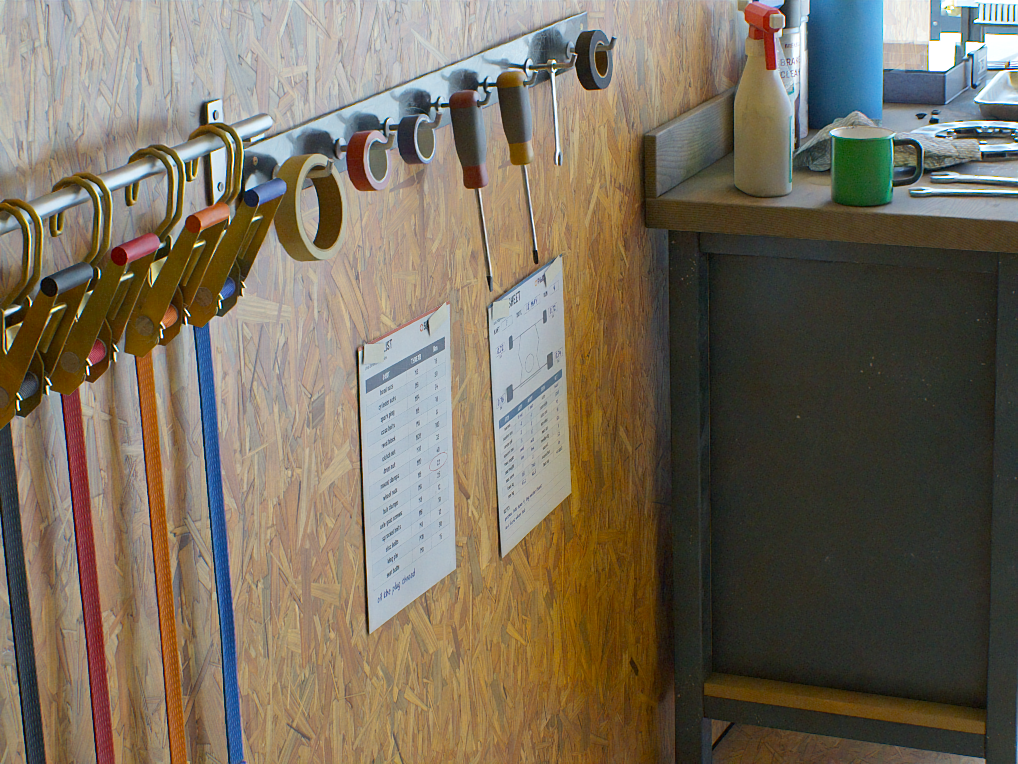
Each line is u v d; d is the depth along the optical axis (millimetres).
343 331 2465
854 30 3522
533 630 2996
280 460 2370
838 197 3112
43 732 2001
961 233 3039
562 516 3049
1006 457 3126
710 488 3344
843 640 3328
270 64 2286
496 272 2804
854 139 3076
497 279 2808
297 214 2252
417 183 2588
